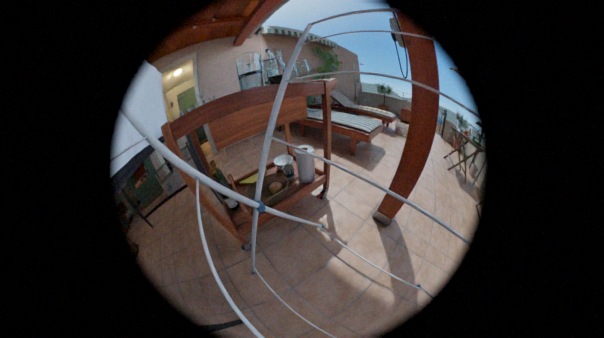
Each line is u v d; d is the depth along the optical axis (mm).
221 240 660
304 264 536
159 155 1110
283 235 710
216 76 1298
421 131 285
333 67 2715
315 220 781
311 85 432
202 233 80
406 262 340
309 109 2042
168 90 1386
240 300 299
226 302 253
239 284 401
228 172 1385
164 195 1073
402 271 303
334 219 765
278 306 302
